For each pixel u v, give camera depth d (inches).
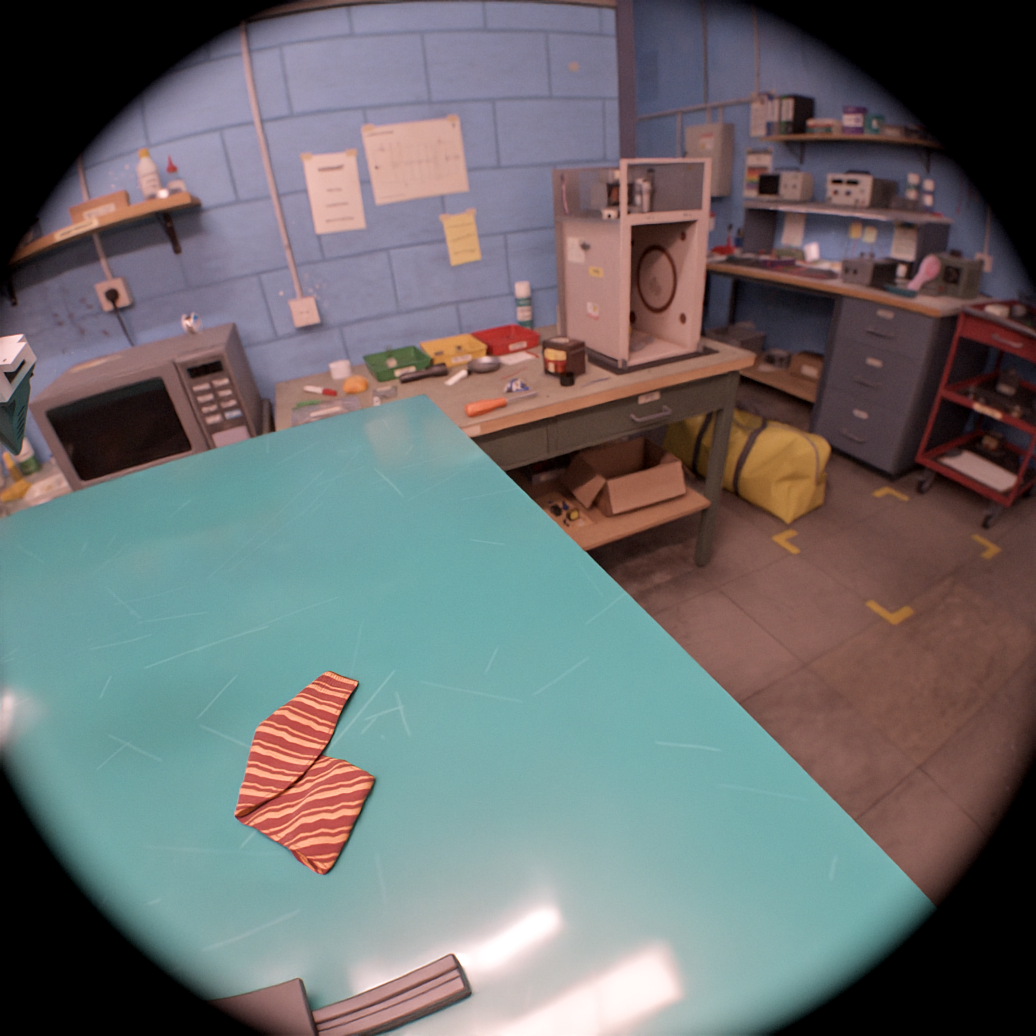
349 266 57.70
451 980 8.96
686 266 51.75
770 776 12.66
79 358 49.93
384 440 32.84
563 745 14.11
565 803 12.71
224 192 48.51
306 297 57.15
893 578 66.51
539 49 52.85
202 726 15.41
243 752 14.57
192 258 50.38
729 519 81.65
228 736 15.07
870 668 54.94
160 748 14.74
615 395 49.34
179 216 47.83
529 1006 9.01
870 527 76.47
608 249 49.67
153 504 28.57
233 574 22.13
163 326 52.40
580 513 65.55
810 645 58.88
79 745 14.79
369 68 47.70
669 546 77.28
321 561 22.39
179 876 11.41
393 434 33.53
